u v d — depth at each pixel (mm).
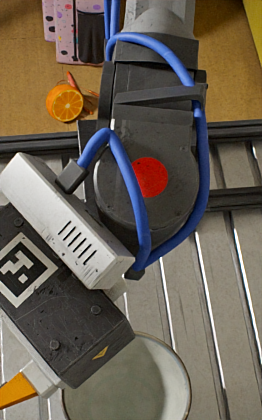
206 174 426
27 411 728
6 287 460
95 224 411
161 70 486
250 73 2105
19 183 421
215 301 794
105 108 483
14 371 749
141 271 453
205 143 426
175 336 773
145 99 431
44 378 453
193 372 754
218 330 778
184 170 411
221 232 837
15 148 863
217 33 2179
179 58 486
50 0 1930
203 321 783
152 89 443
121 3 2229
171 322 781
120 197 407
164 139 415
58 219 408
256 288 804
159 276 821
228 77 2094
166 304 797
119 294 475
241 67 2115
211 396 742
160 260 819
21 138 869
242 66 2117
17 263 465
